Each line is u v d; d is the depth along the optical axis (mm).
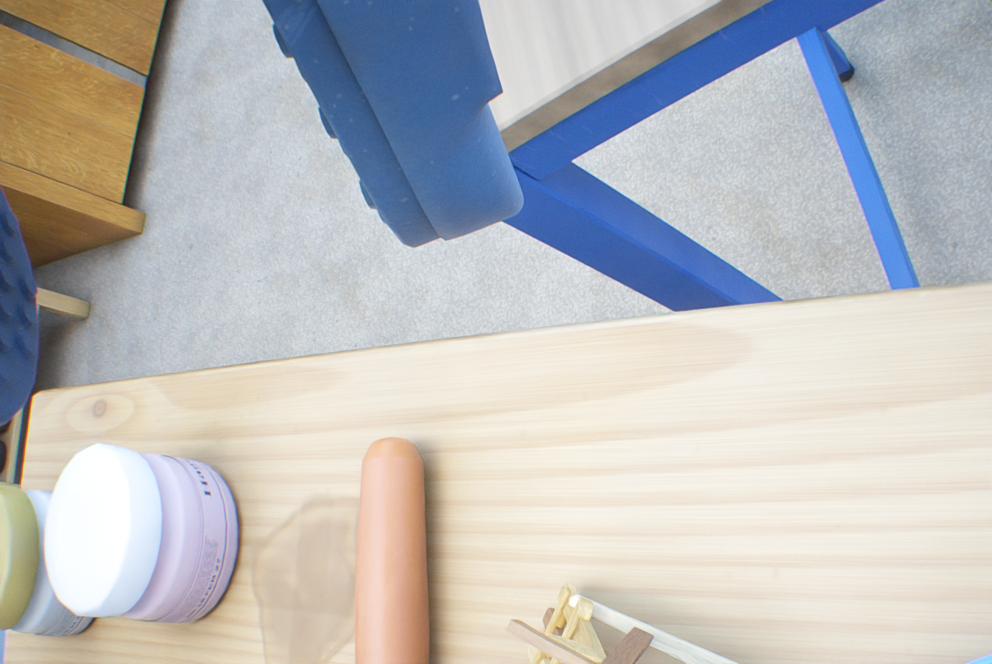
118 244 2125
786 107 1297
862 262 1206
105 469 377
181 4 2188
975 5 1176
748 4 341
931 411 267
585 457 324
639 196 1396
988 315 263
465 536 344
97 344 2100
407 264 1614
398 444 346
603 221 457
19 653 495
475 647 334
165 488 386
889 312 278
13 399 98
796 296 1246
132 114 2061
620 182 1418
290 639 381
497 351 350
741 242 1299
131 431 465
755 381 297
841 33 1271
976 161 1148
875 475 273
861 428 277
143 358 1986
